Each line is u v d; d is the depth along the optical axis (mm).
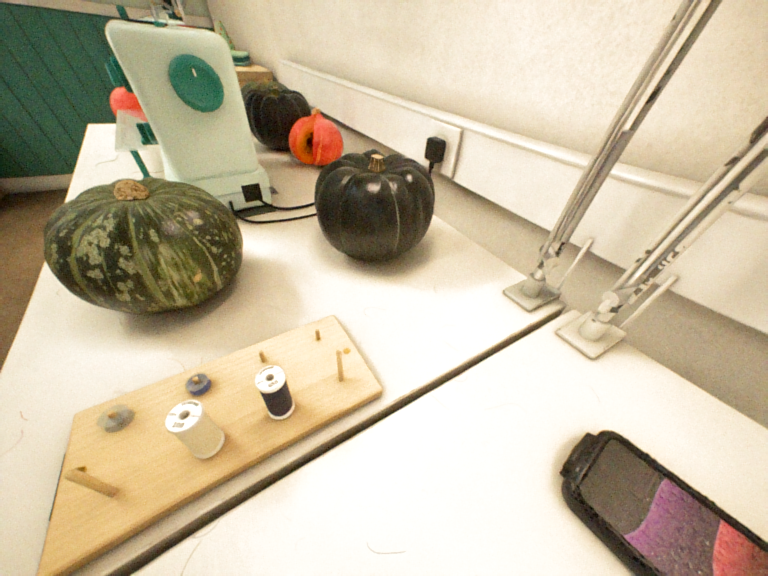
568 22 378
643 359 362
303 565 215
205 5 2054
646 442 289
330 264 480
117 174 709
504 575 216
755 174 233
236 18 1586
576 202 341
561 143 421
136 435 263
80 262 298
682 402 323
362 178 391
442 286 449
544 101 423
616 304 324
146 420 273
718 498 261
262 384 242
